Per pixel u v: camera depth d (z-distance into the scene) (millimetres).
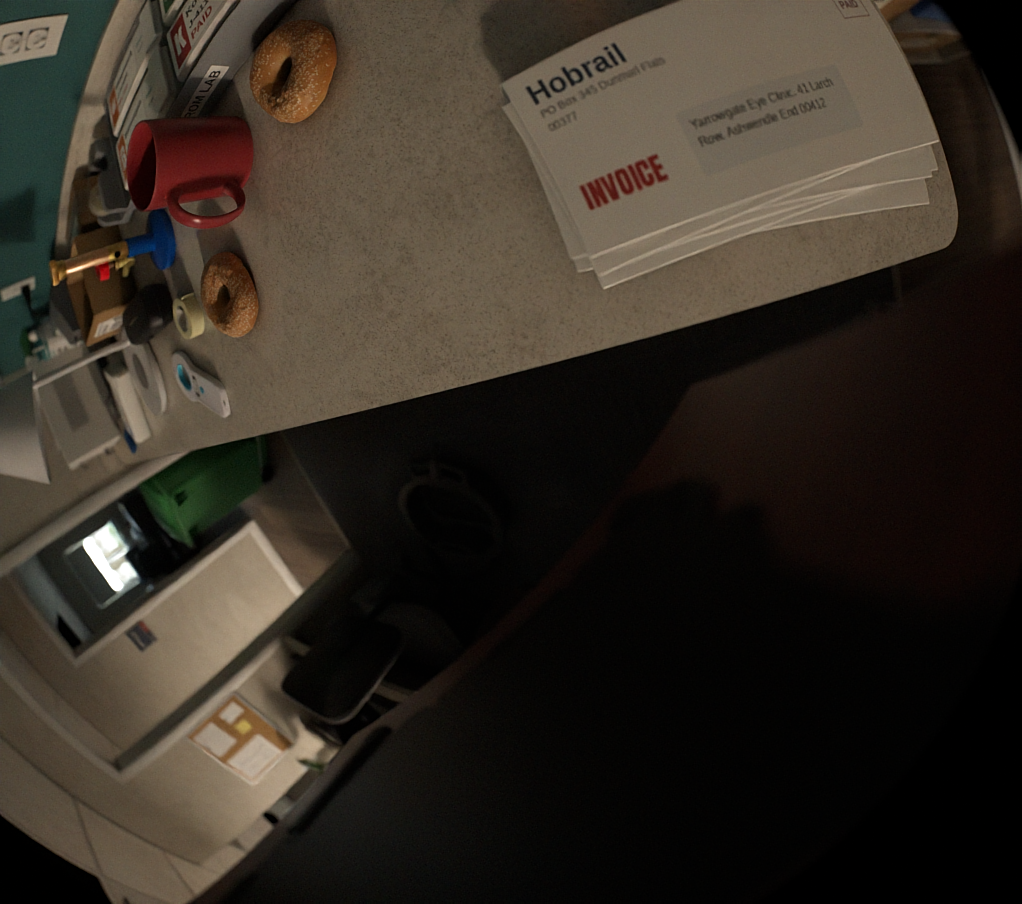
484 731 60
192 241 402
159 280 486
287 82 228
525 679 69
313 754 1531
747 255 159
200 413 562
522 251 226
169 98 267
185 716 1149
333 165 267
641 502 89
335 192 276
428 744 72
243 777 1155
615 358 1093
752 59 101
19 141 303
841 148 93
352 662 1188
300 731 1554
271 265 342
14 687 547
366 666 1152
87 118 373
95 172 511
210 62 238
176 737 1044
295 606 1923
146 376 620
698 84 124
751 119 117
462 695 89
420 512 1692
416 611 1400
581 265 209
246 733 1322
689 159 144
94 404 1011
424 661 1558
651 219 166
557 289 224
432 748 68
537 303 234
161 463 1540
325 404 376
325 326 334
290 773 1365
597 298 214
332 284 312
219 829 843
